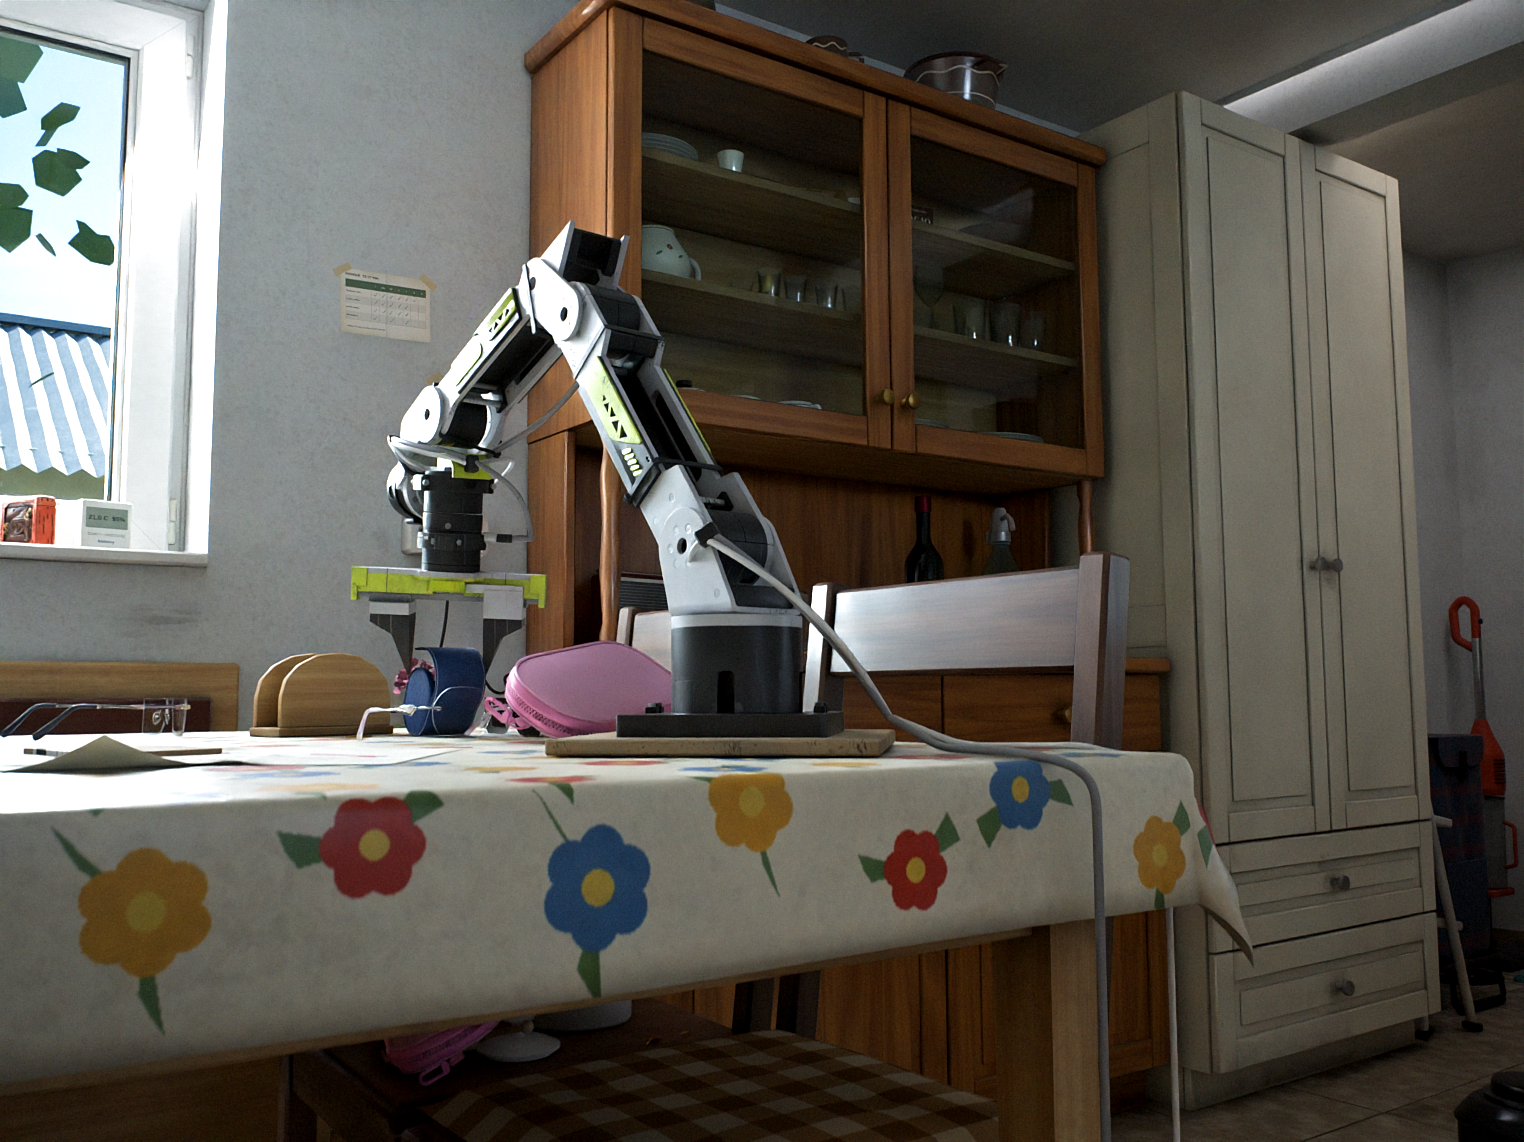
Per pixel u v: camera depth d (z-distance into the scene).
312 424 2.027
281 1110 1.361
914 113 2.413
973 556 2.806
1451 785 3.252
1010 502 2.832
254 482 1.969
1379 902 2.743
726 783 0.638
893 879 0.691
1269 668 2.587
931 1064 2.103
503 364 1.234
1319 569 2.672
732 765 0.733
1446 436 4.052
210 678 1.879
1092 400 2.639
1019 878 0.744
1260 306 2.668
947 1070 2.131
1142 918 2.435
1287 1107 2.462
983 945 2.192
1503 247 3.976
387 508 2.085
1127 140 2.674
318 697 1.298
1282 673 2.611
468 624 2.149
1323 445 2.756
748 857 0.638
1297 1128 2.343
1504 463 3.959
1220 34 2.675
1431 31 2.569
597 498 2.288
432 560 1.250
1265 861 2.526
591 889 0.586
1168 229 2.578
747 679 0.882
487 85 2.246
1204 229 2.573
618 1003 1.320
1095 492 2.702
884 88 2.356
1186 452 2.518
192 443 2.047
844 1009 2.014
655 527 0.964
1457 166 3.357
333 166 2.078
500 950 0.558
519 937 0.563
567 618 2.086
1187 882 0.821
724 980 0.690
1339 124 2.782
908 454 2.363
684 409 1.044
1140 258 2.635
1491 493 3.987
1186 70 2.831
